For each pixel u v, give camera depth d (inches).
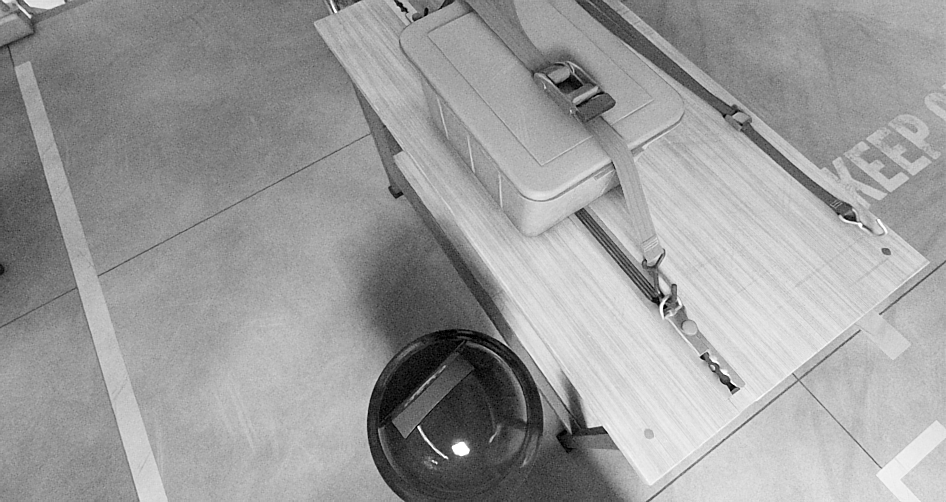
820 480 54.71
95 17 94.42
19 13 91.26
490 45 30.61
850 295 31.92
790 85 79.46
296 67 86.20
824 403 58.20
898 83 78.65
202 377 62.91
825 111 76.87
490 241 34.81
